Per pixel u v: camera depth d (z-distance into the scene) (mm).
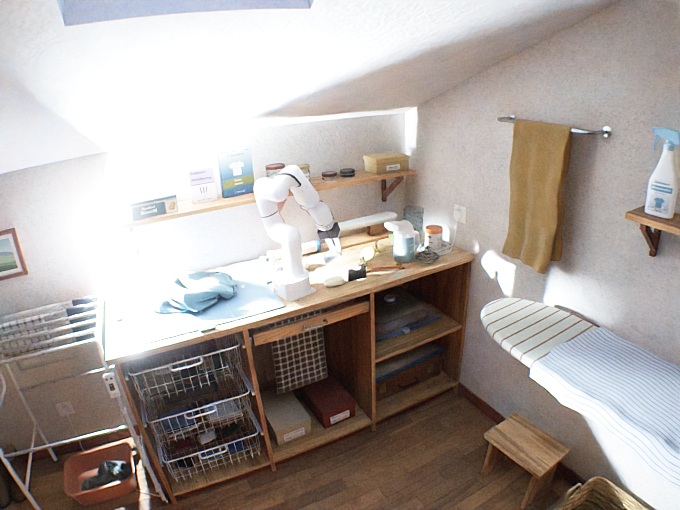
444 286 2264
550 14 1163
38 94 950
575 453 1613
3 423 1725
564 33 1309
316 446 1962
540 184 1462
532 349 1308
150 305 1701
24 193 1540
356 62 1364
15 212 1541
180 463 1746
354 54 1287
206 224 1970
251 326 1577
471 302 2121
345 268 1970
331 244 1882
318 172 2158
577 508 1460
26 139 1222
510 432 1688
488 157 1811
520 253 1633
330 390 2180
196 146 1841
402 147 2345
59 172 1591
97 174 1671
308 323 1707
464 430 2064
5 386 1610
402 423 2158
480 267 2010
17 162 1413
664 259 1162
